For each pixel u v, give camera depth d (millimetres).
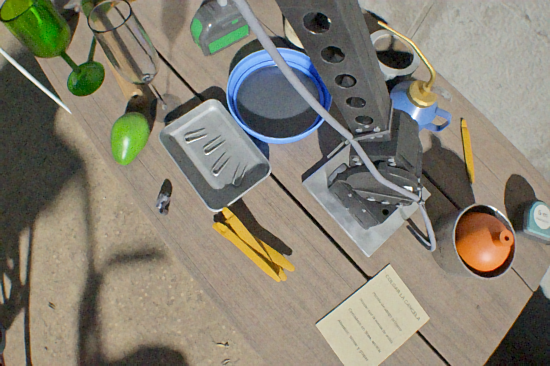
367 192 338
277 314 415
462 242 388
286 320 413
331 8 147
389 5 564
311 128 491
